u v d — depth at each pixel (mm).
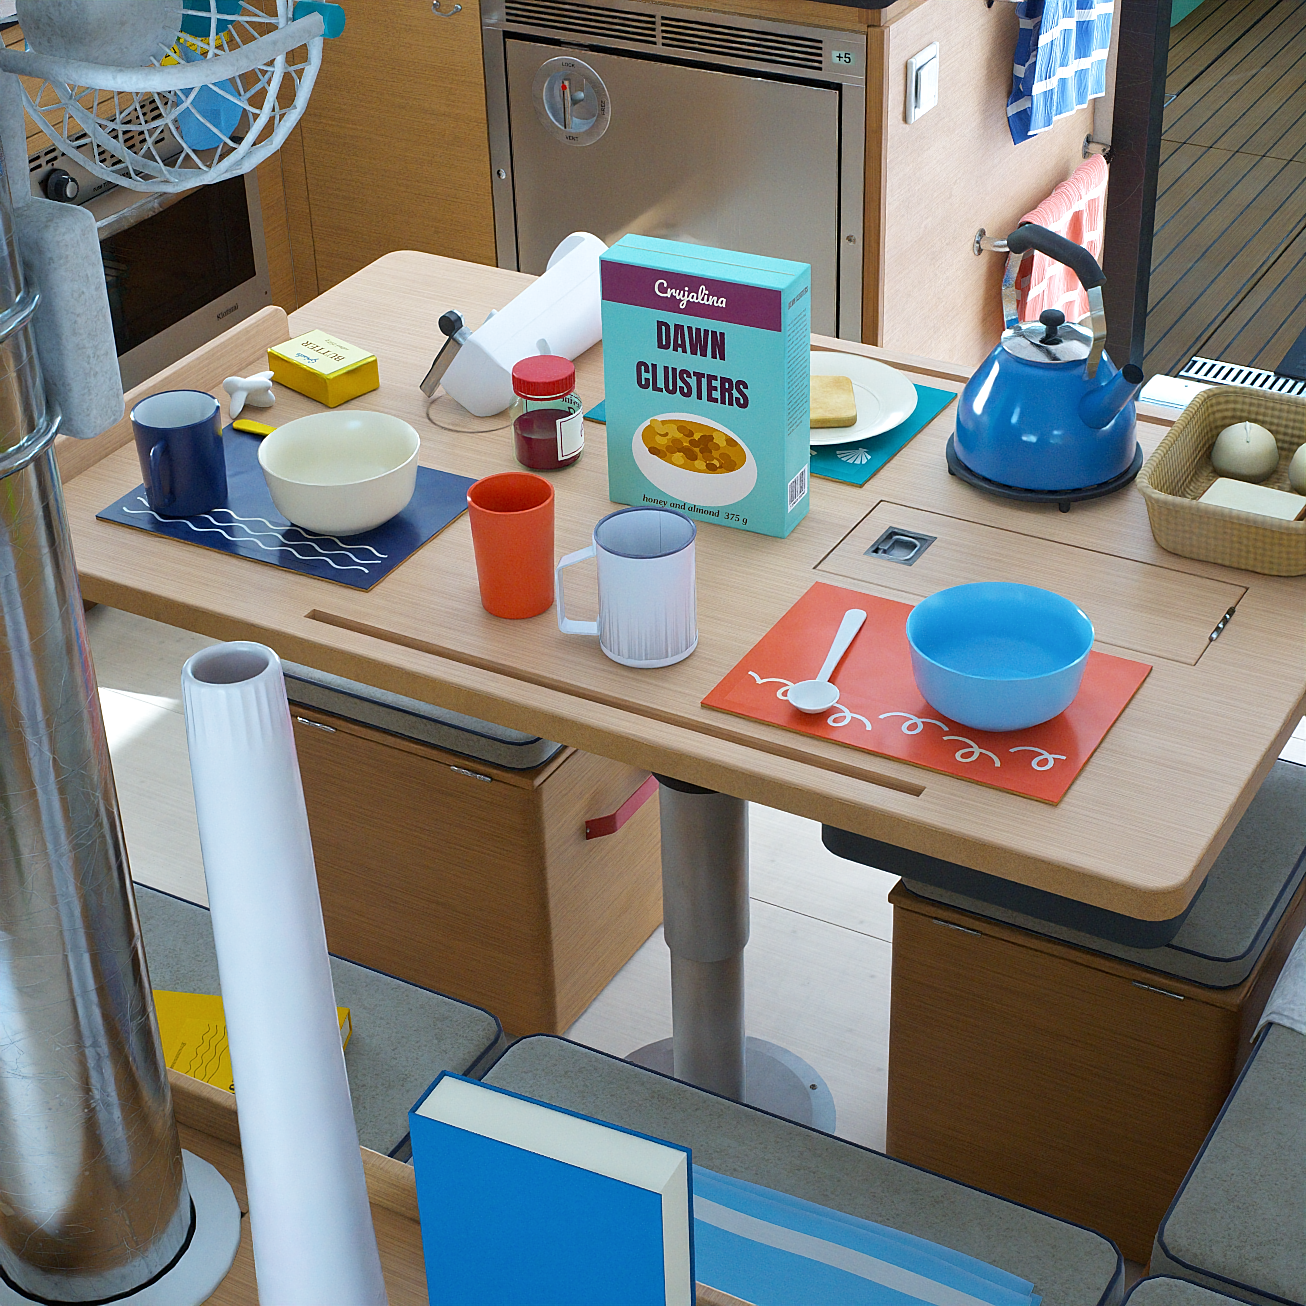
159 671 3441
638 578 1950
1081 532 2166
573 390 2267
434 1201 1066
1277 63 5439
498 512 2009
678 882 2436
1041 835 1792
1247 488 2161
